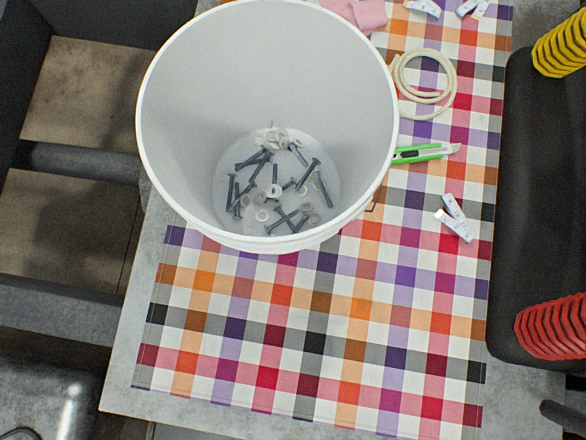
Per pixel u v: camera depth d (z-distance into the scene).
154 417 0.714
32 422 0.789
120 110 1.904
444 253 0.763
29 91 1.079
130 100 1.913
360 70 0.501
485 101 0.821
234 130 0.758
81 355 0.964
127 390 0.724
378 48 0.846
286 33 0.522
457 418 0.707
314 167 0.775
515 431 0.703
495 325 0.712
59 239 1.789
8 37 0.975
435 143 0.805
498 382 0.719
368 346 0.732
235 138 0.789
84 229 1.797
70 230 1.797
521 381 0.719
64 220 1.806
